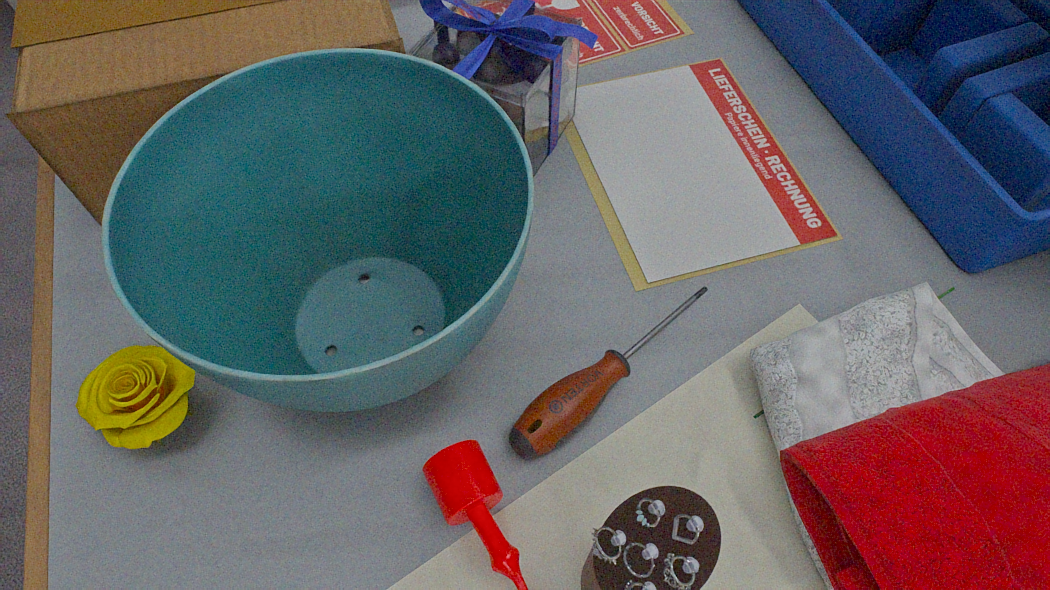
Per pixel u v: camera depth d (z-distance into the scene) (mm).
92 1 387
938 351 359
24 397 1276
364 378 252
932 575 274
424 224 398
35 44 368
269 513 337
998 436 295
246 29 375
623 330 393
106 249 272
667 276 411
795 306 402
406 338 384
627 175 454
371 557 326
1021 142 374
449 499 314
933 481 287
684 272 413
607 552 260
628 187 448
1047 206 416
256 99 342
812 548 319
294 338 381
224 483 345
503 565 305
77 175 382
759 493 344
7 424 1248
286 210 383
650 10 548
